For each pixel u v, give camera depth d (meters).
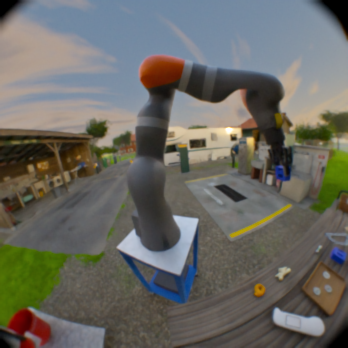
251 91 0.246
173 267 0.380
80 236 1.562
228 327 0.128
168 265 0.392
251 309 0.151
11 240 1.043
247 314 0.143
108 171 7.770
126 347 0.291
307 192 1.456
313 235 0.258
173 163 6.318
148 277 0.946
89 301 0.608
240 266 0.882
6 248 0.809
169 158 6.213
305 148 1.442
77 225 1.870
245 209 1.791
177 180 3.886
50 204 2.964
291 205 1.474
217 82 0.256
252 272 0.770
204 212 1.979
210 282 0.809
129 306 0.633
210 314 0.174
